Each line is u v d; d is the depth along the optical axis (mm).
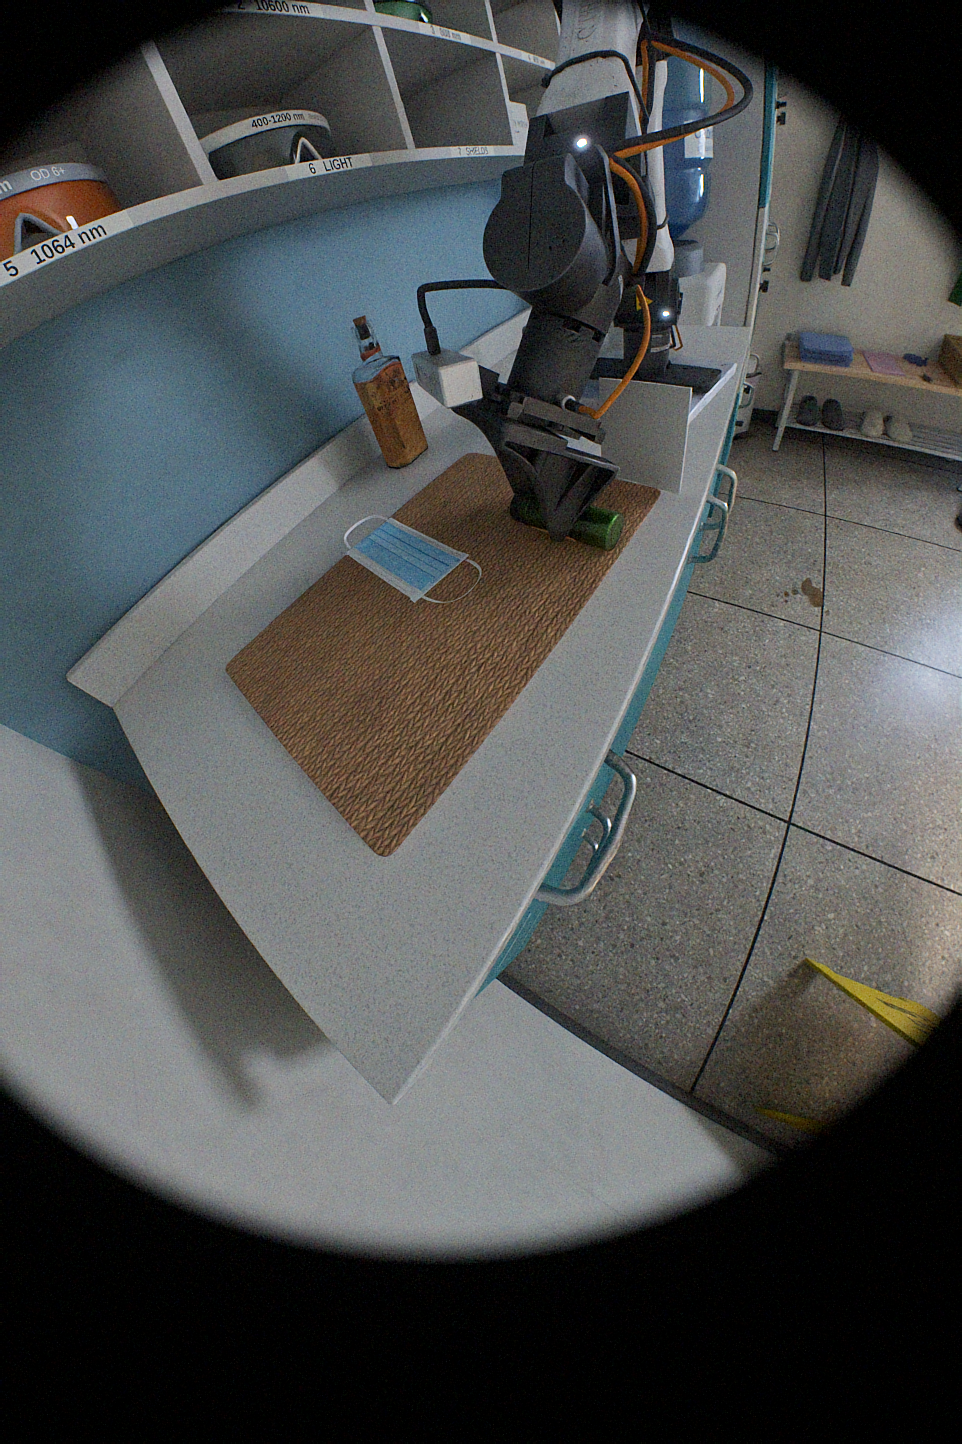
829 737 866
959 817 623
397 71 298
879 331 1192
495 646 289
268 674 336
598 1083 439
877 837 685
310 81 260
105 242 170
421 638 314
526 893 185
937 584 987
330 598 379
